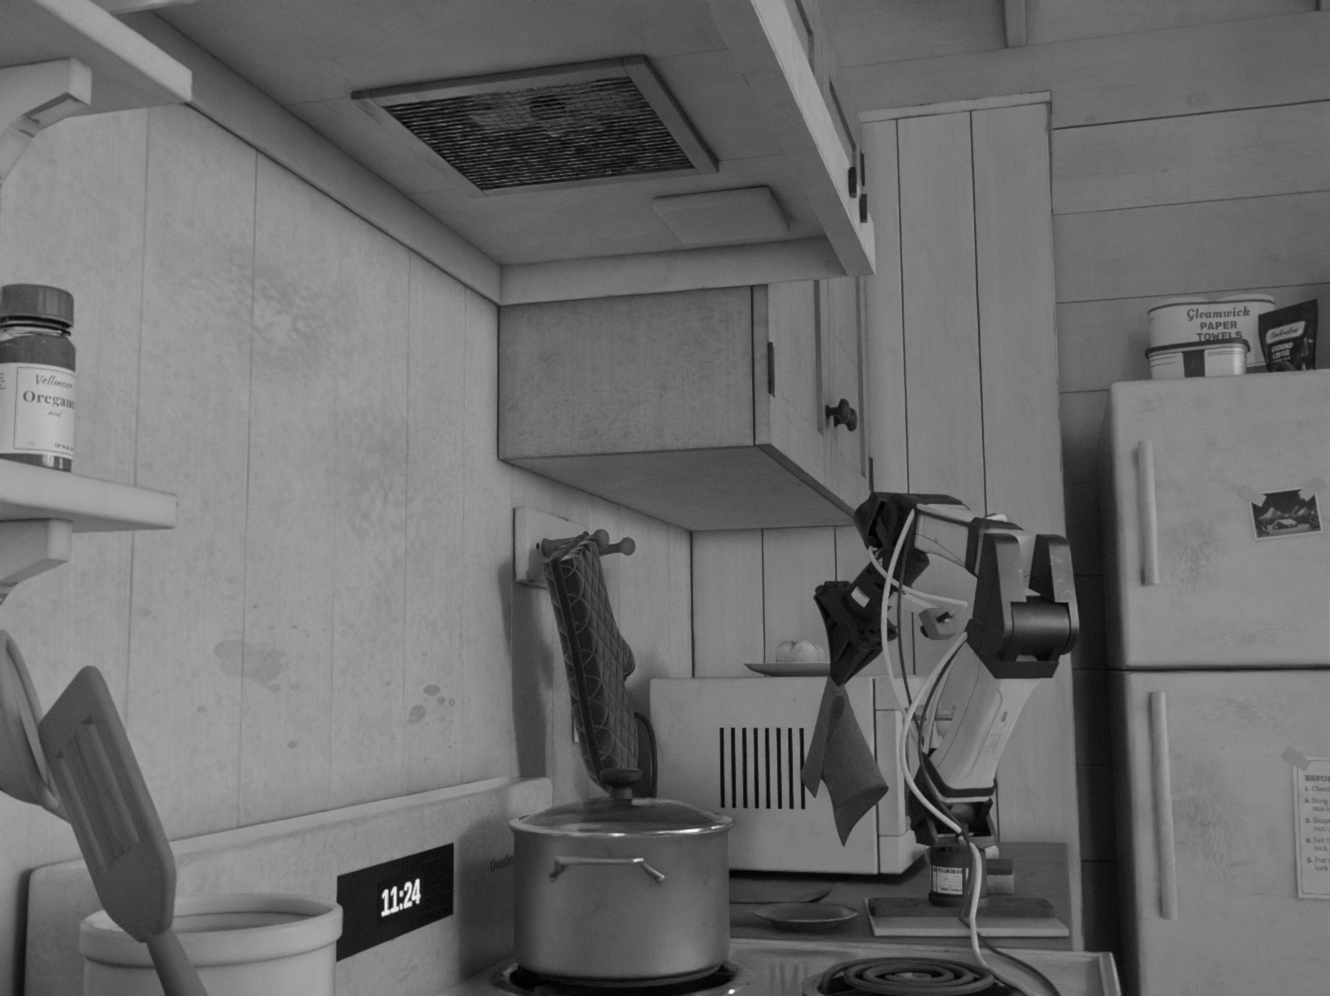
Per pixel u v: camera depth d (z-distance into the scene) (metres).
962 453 2.384
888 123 2.485
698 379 1.575
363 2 0.997
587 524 1.943
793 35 1.061
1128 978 2.590
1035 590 1.484
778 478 1.816
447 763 1.461
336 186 1.263
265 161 1.165
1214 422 2.239
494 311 1.641
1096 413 3.027
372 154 1.288
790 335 1.743
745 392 1.559
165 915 0.551
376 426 1.337
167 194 1.031
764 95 1.052
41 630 0.882
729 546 2.470
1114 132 3.087
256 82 1.129
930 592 2.370
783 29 1.018
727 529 2.459
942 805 1.544
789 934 1.499
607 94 1.219
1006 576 1.437
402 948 1.189
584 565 1.606
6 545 0.761
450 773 1.468
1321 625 2.164
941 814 1.539
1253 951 2.135
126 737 0.549
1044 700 2.302
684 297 1.591
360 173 1.310
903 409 2.419
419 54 1.081
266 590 1.138
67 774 0.603
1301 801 2.140
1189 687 2.202
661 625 2.287
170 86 0.834
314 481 1.221
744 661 2.439
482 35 1.050
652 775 1.836
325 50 1.073
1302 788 2.142
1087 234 3.076
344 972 1.092
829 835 1.870
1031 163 2.411
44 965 0.838
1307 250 2.954
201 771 1.041
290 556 1.177
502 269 1.644
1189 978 2.153
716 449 1.574
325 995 0.691
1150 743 2.207
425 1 0.996
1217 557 2.214
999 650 1.434
